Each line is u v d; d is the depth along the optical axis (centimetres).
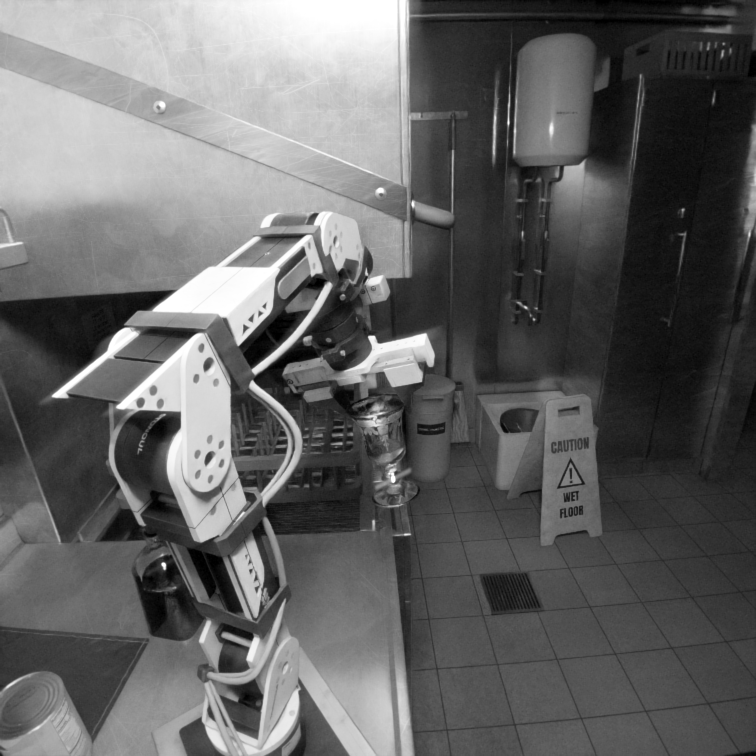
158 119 59.7
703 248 202.3
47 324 84.6
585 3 203.1
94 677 59.6
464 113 219.1
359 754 49.5
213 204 64.4
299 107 60.3
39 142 60.5
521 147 203.9
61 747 46.3
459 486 246.4
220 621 42.1
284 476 37.3
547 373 271.3
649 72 189.3
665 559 191.0
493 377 271.2
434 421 235.6
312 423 121.9
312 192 64.3
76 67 57.0
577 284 247.7
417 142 223.8
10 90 57.9
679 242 201.0
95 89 58.0
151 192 63.5
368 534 84.6
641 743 126.3
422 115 219.0
